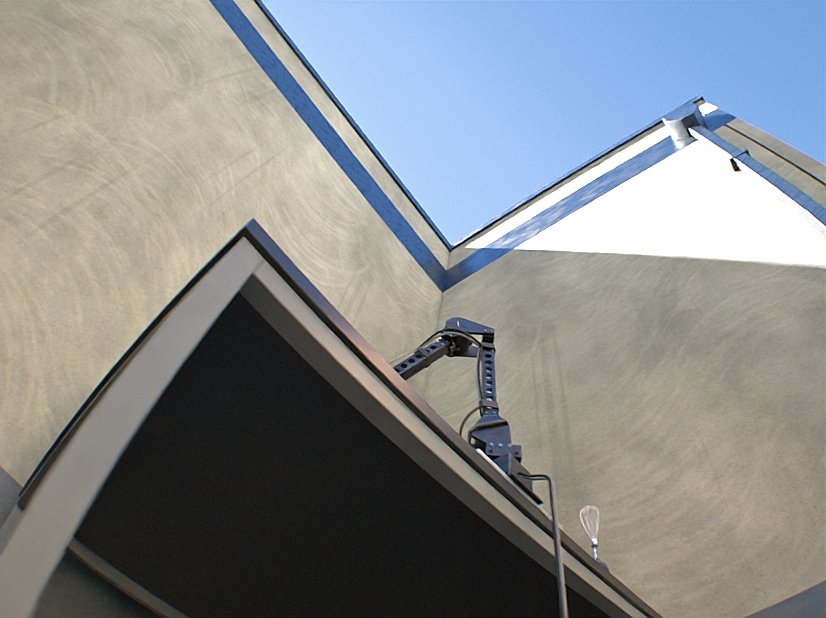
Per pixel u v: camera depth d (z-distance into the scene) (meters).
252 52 3.888
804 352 2.084
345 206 4.191
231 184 2.919
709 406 2.222
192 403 0.764
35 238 1.515
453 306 4.738
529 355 3.414
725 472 1.920
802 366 2.040
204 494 0.894
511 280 4.422
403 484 0.856
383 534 0.939
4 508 1.023
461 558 0.983
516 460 1.010
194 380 0.737
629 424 2.446
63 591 1.074
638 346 2.832
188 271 2.299
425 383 3.953
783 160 3.276
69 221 1.709
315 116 4.470
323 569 1.023
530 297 3.998
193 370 0.727
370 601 1.098
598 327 3.189
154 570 1.102
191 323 0.469
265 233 0.637
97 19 2.207
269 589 1.094
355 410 0.765
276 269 0.638
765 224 2.906
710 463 1.998
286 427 0.787
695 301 2.811
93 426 0.320
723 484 1.885
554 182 5.556
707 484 1.933
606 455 2.386
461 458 0.817
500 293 4.360
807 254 2.498
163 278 2.125
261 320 0.679
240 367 0.723
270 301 0.618
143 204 2.173
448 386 3.730
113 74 2.236
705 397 2.275
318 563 1.009
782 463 1.780
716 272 2.878
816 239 2.530
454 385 3.692
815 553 1.438
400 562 0.995
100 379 1.599
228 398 0.756
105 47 2.224
